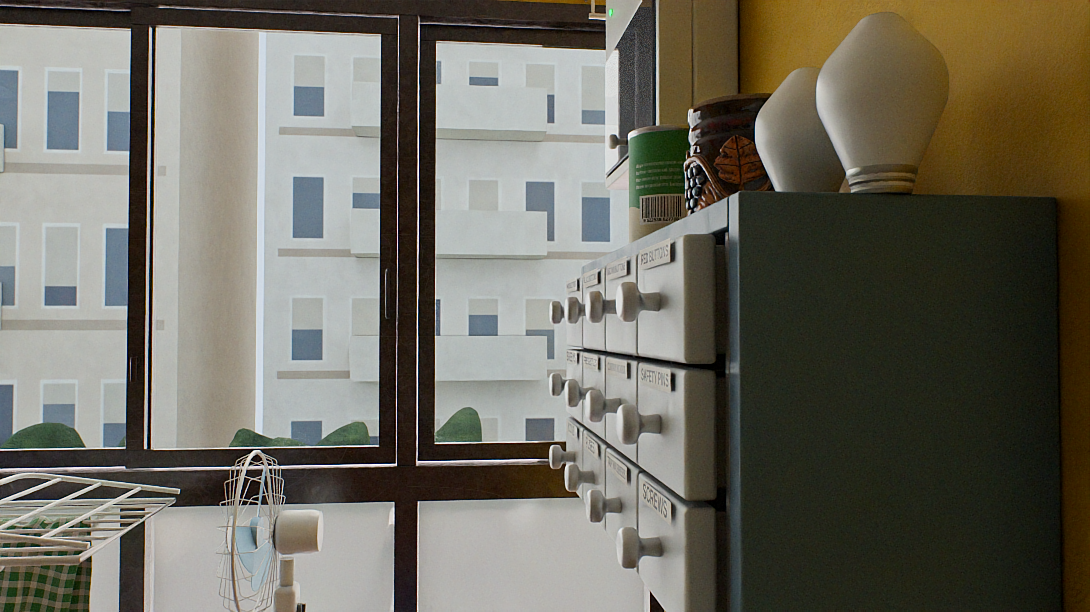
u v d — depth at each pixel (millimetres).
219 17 2148
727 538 414
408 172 2184
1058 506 402
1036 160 423
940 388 397
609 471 602
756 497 385
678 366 450
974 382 399
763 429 386
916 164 395
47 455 2107
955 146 491
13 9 2123
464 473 2171
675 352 425
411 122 2188
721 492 502
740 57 859
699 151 588
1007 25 445
